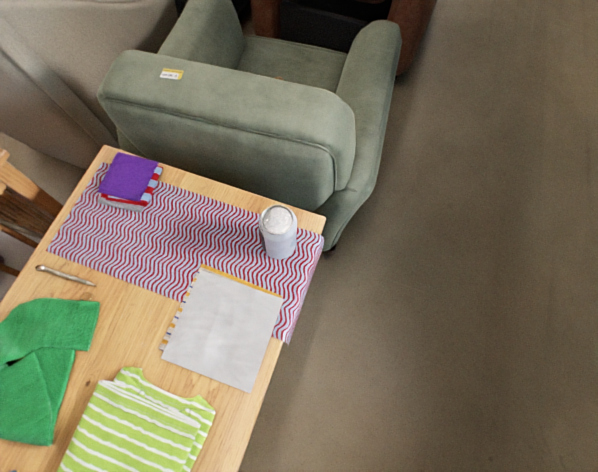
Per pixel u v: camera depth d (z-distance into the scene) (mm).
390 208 1578
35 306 662
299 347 1363
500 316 1406
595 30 1979
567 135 1721
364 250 1506
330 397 1299
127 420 586
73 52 976
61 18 906
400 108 1781
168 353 637
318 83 1282
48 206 893
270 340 649
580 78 1852
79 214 740
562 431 1259
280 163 732
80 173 1643
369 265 1482
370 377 1324
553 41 1948
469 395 1301
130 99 693
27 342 634
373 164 918
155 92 679
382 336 1378
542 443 1245
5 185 775
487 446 1242
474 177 1636
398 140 1710
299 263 699
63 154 1339
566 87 1830
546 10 2036
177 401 609
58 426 598
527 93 1816
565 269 1476
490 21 2004
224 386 621
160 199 753
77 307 659
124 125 760
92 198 754
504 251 1505
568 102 1795
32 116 1084
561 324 1394
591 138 1715
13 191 807
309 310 1414
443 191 1609
